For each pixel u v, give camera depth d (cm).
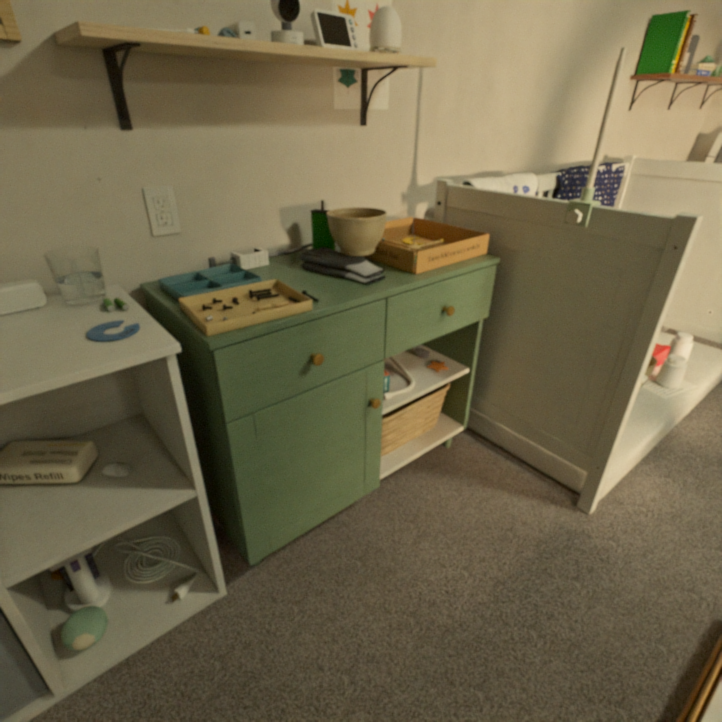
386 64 117.2
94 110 96.3
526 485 155.9
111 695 100.3
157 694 100.4
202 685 101.9
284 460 110.7
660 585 124.1
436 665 105.7
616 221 113.1
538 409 148.7
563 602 119.4
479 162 178.8
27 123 90.5
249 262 122.8
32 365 75.3
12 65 86.2
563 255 126.5
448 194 149.6
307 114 126.2
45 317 92.1
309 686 101.7
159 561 126.3
